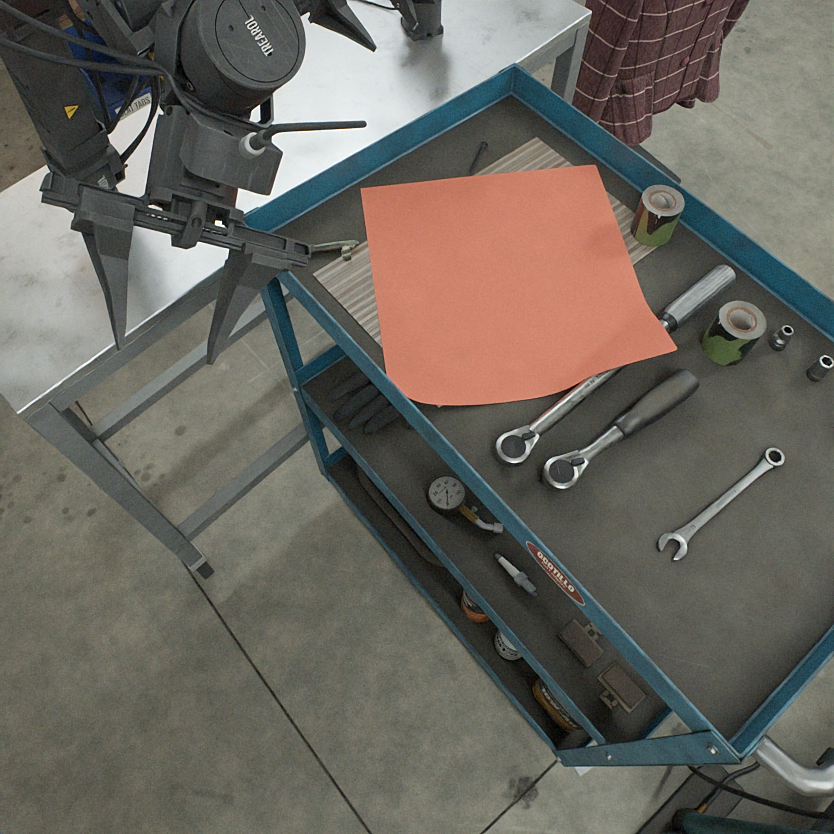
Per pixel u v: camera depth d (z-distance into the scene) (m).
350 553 1.468
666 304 0.765
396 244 0.802
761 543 0.640
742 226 1.889
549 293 0.770
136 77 0.639
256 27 0.371
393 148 0.853
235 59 0.367
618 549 0.638
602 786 1.264
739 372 0.725
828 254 1.845
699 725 0.546
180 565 1.455
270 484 1.540
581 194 0.838
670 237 0.810
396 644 1.382
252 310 1.506
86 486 1.536
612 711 0.890
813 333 0.748
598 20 1.404
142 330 0.837
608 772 1.275
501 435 0.665
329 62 1.051
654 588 0.621
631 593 0.619
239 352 1.698
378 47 1.068
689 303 0.733
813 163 2.004
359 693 1.340
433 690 1.343
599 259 0.792
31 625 1.396
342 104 1.007
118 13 0.393
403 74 1.038
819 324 0.748
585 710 0.891
